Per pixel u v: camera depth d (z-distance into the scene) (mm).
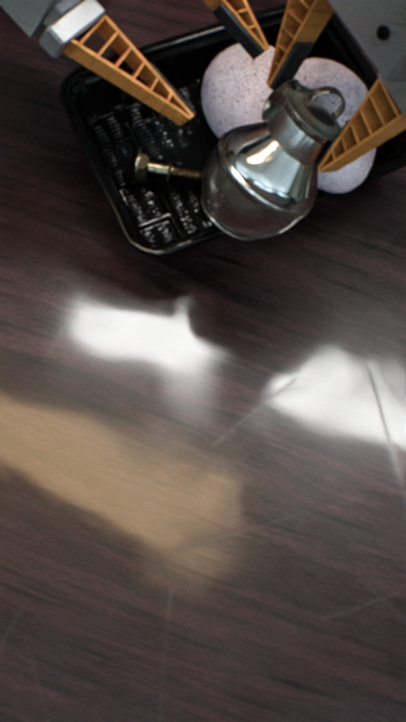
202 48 509
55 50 356
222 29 504
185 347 477
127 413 463
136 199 503
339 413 470
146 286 487
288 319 486
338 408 471
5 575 431
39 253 489
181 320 482
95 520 443
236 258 496
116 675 418
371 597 439
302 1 366
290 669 424
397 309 492
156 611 430
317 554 445
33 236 492
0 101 521
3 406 459
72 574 433
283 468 458
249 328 483
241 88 465
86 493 447
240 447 461
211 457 458
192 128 519
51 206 499
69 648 421
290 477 457
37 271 486
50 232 494
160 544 441
